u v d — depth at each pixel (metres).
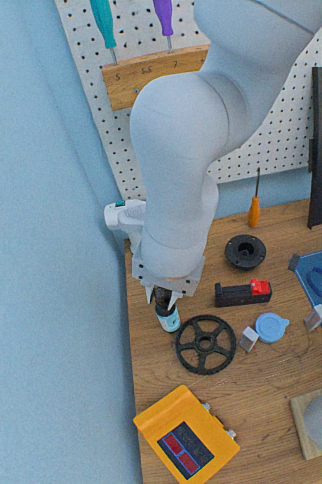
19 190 0.270
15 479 0.131
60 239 0.361
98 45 0.355
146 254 0.276
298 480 0.266
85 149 0.522
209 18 0.099
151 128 0.145
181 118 0.134
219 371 0.421
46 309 0.275
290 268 0.539
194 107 0.132
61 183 0.406
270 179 0.648
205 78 0.144
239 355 0.440
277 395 0.374
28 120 0.314
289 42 0.095
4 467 0.128
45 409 0.210
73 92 0.429
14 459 0.142
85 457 0.243
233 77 0.156
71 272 0.375
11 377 0.181
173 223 0.220
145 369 0.455
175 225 0.221
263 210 0.678
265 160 0.572
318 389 0.361
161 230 0.233
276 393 0.377
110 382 0.410
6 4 0.253
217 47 0.149
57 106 0.441
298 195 0.705
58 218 0.369
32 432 0.178
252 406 0.372
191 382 0.423
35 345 0.233
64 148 0.448
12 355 0.193
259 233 0.627
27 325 0.230
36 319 0.249
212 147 0.148
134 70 0.343
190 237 0.234
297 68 0.410
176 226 0.221
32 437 0.175
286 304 0.487
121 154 0.519
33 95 0.338
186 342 0.478
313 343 0.419
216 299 0.486
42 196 0.328
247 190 0.668
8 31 0.264
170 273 0.276
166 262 0.262
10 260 0.229
